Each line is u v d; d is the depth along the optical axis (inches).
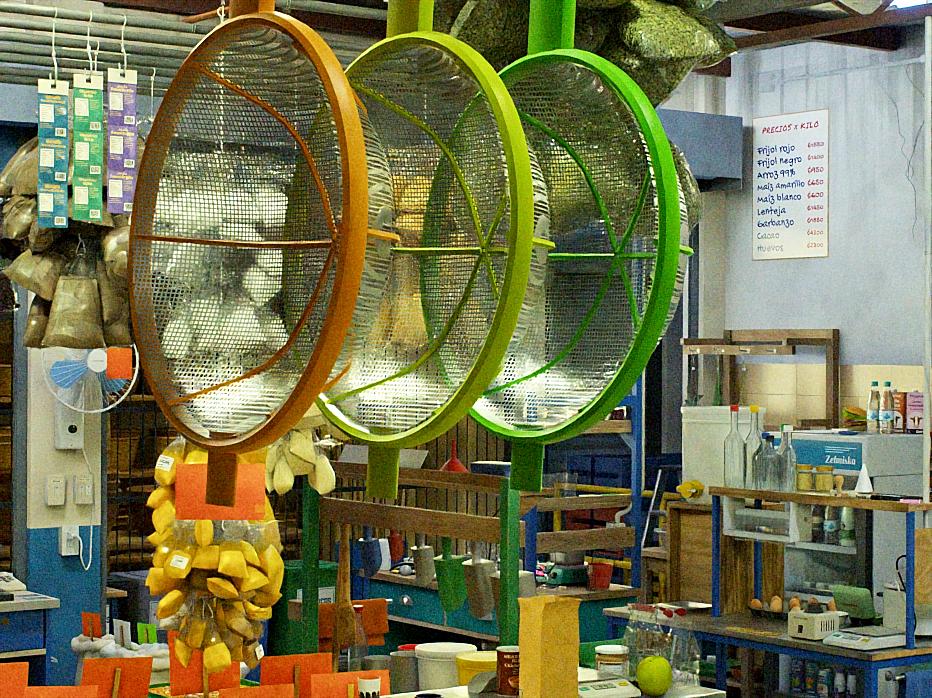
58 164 171.79
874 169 356.36
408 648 241.62
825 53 366.29
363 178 20.99
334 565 416.73
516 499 202.81
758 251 380.02
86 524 305.66
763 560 281.47
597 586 307.60
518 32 84.64
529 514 296.11
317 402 25.34
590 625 303.92
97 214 174.15
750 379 381.85
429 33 23.88
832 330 360.80
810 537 262.55
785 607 271.69
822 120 366.58
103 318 185.54
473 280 25.31
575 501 302.59
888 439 327.33
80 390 302.89
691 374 373.57
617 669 193.88
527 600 185.44
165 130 24.59
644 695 190.45
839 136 363.33
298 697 210.15
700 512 283.77
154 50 193.64
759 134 379.98
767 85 377.27
